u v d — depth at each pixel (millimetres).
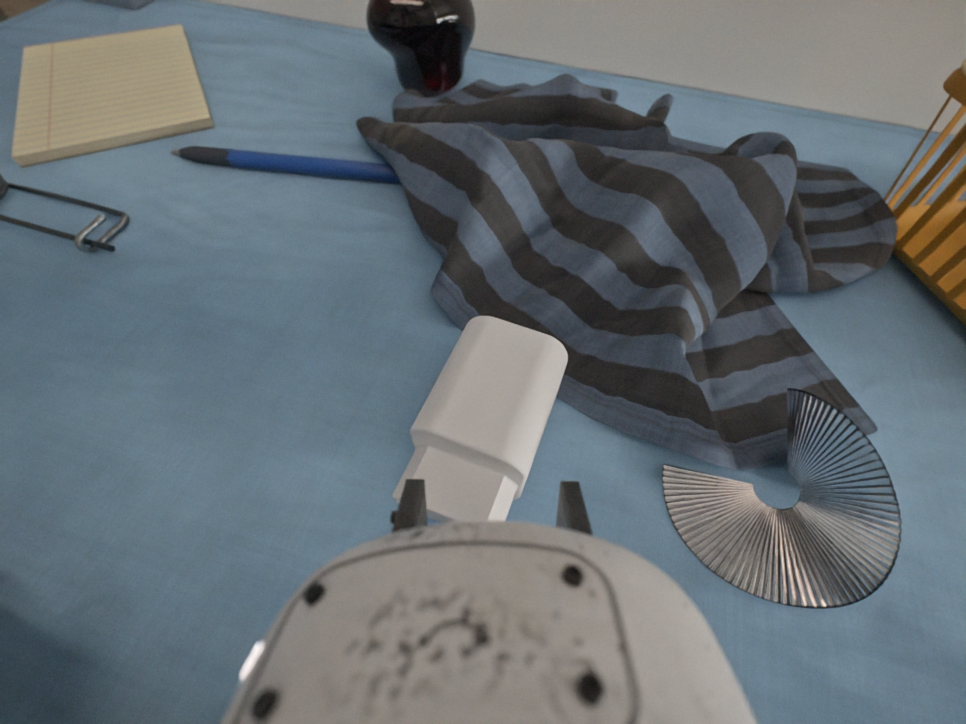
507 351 145
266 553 145
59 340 188
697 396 154
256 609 136
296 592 68
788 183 182
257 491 156
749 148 195
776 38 290
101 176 248
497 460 127
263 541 147
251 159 248
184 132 272
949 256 231
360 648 51
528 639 50
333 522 151
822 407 135
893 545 115
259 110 291
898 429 178
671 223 191
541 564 60
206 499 154
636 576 64
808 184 263
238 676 127
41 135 256
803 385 187
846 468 127
